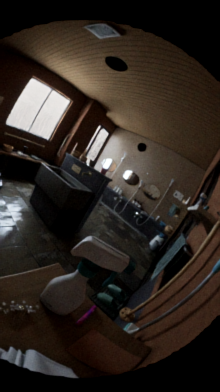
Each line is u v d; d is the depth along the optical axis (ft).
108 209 13.302
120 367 0.302
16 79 5.790
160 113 6.411
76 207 6.090
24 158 8.722
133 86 5.273
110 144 15.115
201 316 0.421
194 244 2.310
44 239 5.228
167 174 11.131
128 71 4.137
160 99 5.019
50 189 5.965
